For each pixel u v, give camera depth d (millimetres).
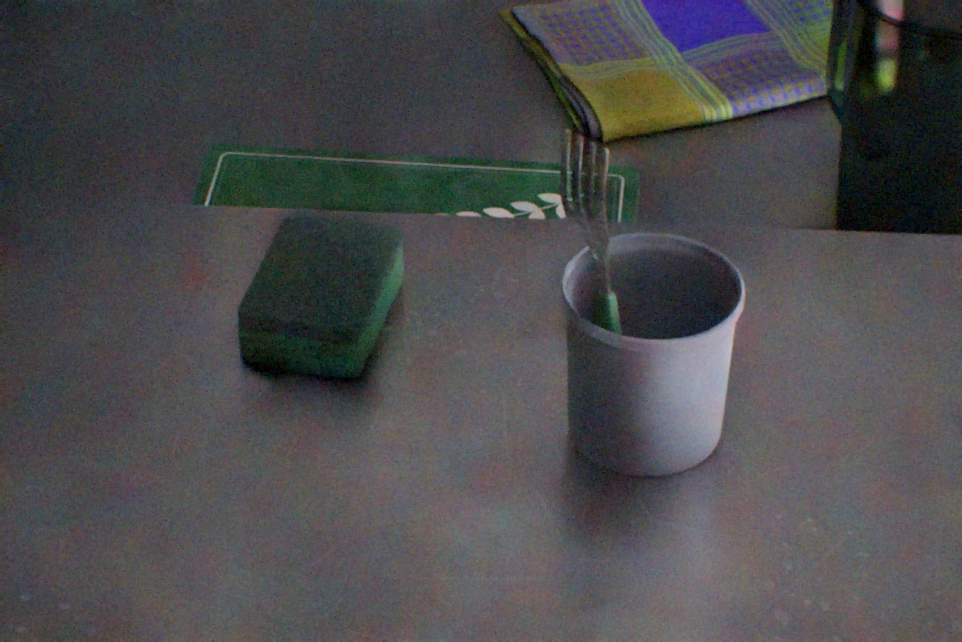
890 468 1270
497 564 1214
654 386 1225
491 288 1384
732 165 1741
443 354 1339
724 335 1227
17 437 1285
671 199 1709
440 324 1359
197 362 1333
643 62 1823
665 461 1256
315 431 1290
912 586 1204
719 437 1281
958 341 1351
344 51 1853
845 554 1221
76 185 1718
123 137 1764
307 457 1274
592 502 1249
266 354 1322
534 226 1430
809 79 1796
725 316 1260
